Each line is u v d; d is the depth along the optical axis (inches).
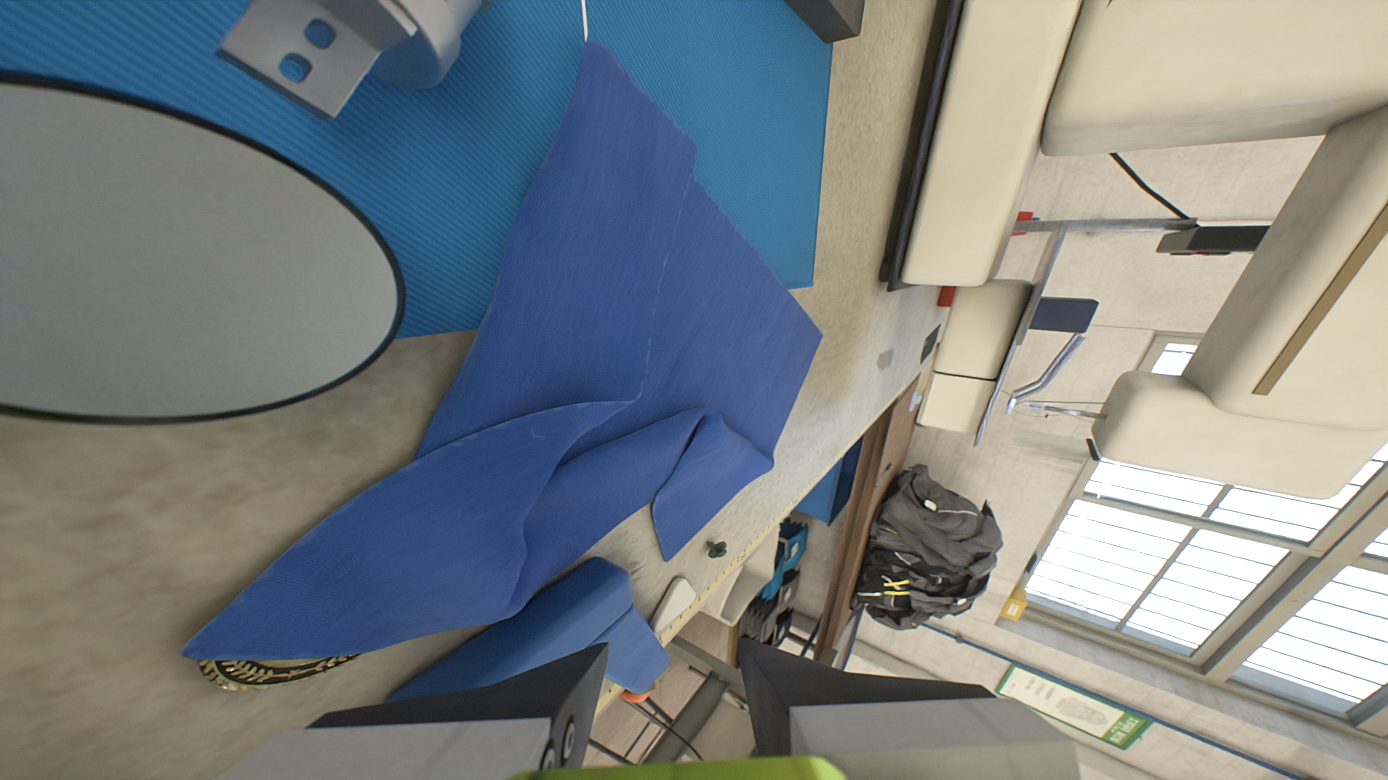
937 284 15.54
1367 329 11.66
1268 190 43.93
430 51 2.66
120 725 3.11
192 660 3.33
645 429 6.76
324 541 3.72
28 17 2.10
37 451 2.49
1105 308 54.30
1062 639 77.91
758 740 3.58
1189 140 14.20
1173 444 15.12
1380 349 11.67
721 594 49.87
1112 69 11.82
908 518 55.39
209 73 2.58
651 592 9.07
